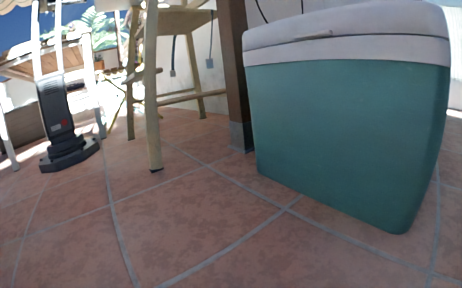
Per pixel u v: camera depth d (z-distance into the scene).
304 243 0.276
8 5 0.879
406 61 0.168
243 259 0.264
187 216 0.374
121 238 0.310
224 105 1.262
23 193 0.455
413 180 0.199
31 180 0.568
